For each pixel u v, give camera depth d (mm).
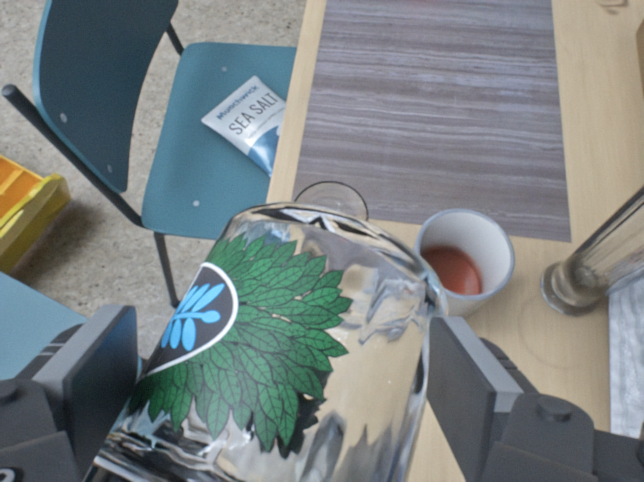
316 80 613
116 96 753
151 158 1447
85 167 695
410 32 644
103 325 107
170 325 127
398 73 615
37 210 1147
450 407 108
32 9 1710
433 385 121
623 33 639
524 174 552
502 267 427
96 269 1305
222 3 1706
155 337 1228
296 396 102
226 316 114
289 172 560
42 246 1336
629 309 443
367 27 649
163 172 893
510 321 485
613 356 437
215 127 906
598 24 646
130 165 1438
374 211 536
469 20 651
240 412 100
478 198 541
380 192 546
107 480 99
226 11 1690
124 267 1306
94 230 1353
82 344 98
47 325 778
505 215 532
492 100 596
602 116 585
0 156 1390
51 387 86
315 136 578
